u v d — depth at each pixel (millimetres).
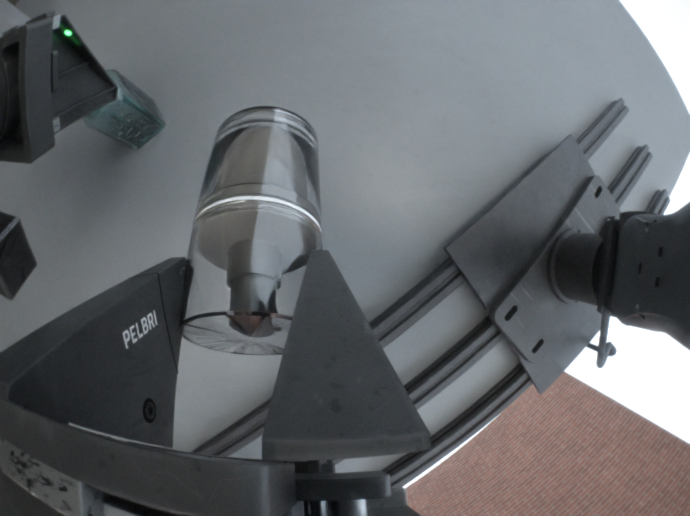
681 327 63
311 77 276
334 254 288
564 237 258
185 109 270
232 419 292
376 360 51
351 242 288
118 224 272
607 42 294
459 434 287
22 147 99
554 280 260
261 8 267
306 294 80
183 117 271
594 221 266
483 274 271
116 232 273
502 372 307
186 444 290
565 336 282
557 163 270
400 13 277
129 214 273
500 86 288
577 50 292
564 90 293
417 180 289
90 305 72
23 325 267
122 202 271
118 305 76
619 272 140
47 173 260
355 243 289
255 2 266
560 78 292
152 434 82
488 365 305
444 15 280
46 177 260
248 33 269
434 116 286
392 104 283
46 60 82
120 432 66
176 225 277
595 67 295
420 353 299
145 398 83
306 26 272
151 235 276
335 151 283
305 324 64
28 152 97
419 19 278
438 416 305
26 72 73
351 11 274
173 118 270
